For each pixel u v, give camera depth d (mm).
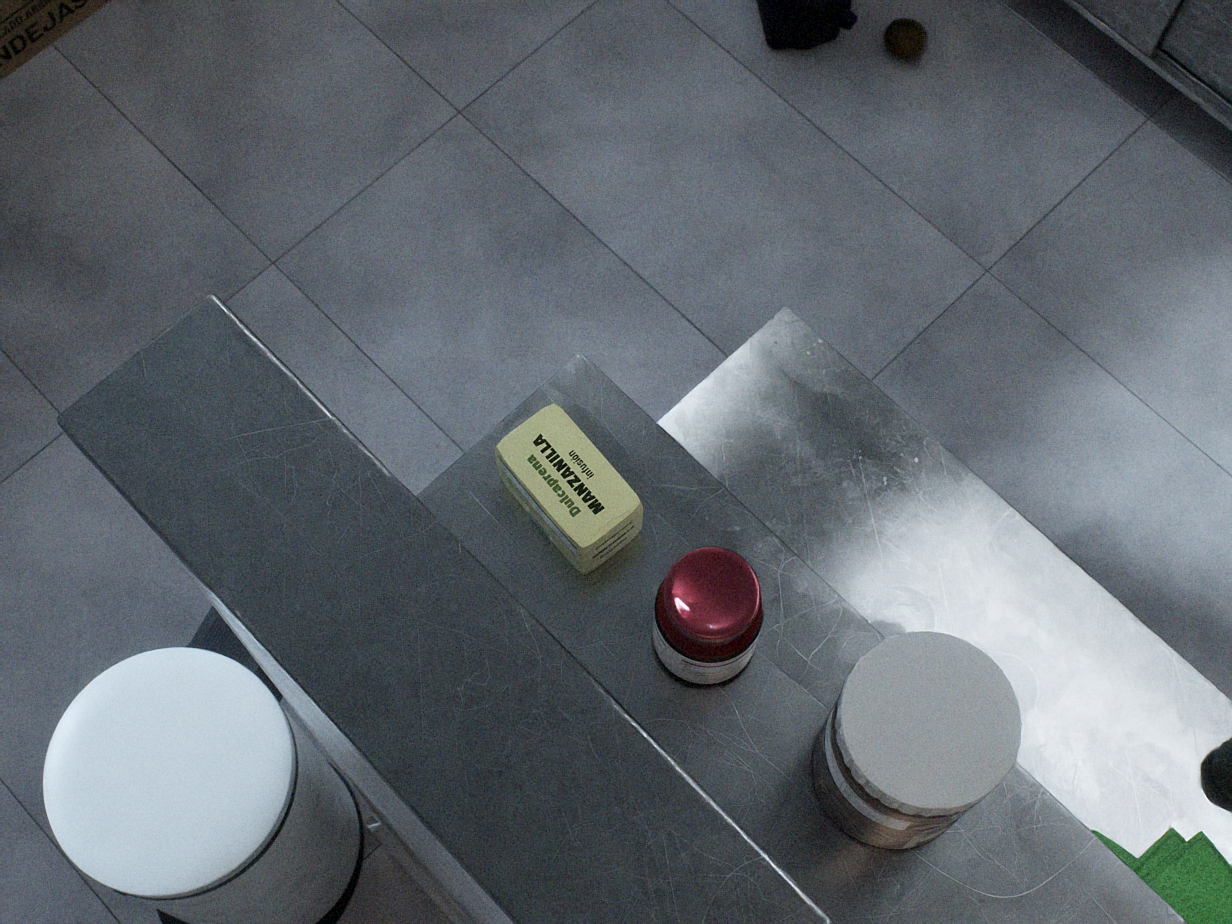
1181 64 2875
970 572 1812
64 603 2712
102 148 3028
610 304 2907
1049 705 1758
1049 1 3135
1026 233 2956
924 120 3041
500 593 1036
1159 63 2886
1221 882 1683
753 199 2982
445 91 3069
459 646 1024
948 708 1112
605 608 1321
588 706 1009
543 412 1307
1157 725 1749
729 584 1205
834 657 1305
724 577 1207
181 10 3138
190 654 2066
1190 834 1708
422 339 2884
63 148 3028
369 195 2989
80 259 2945
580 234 2958
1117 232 2954
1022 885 1241
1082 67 3083
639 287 2919
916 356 2867
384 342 2882
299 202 2985
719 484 1359
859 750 1102
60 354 2877
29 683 2664
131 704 2036
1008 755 1100
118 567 2735
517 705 1010
